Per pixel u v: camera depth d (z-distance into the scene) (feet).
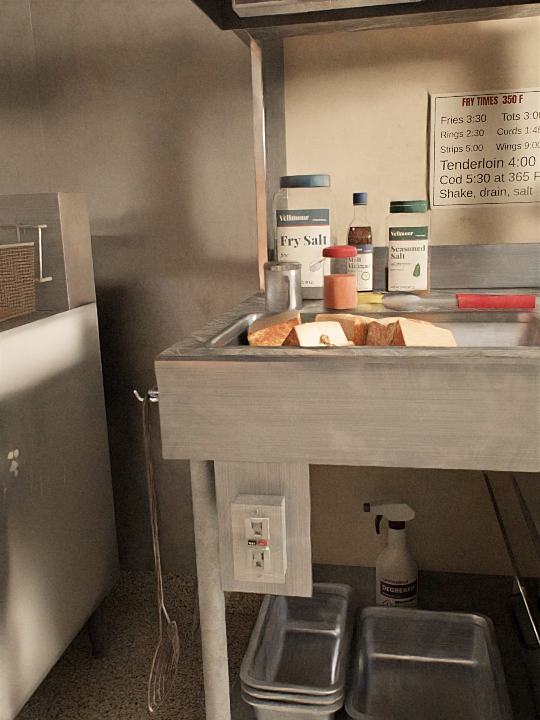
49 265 4.727
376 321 3.628
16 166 5.654
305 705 3.626
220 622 3.467
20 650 4.172
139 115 5.377
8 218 4.708
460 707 4.027
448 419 2.898
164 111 5.334
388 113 5.043
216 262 5.519
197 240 5.508
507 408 2.842
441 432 2.916
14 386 4.089
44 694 5.222
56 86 5.450
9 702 4.056
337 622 4.548
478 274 5.033
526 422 2.840
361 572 5.555
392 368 2.878
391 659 4.468
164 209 5.504
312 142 5.188
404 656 4.468
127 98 5.366
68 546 4.775
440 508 5.627
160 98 5.318
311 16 3.595
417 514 5.676
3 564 3.990
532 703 4.044
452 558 5.702
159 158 5.422
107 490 5.413
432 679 4.272
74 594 4.868
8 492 4.037
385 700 4.106
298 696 3.611
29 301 4.521
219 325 3.845
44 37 5.383
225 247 5.478
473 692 4.146
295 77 5.109
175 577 6.216
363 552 5.840
